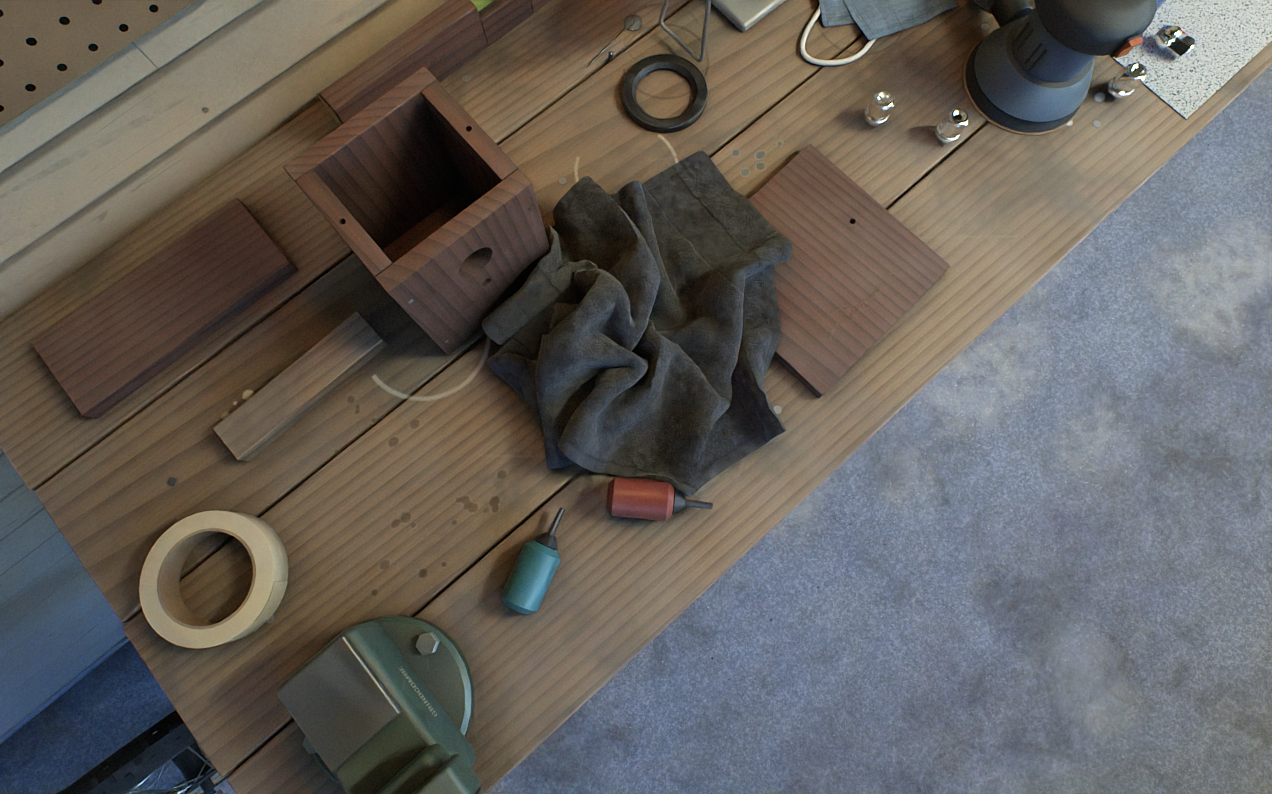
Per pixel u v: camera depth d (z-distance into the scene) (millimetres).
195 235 632
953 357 630
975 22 713
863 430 613
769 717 1389
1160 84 696
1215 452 1519
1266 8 718
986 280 647
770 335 609
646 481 575
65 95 529
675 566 585
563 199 624
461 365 625
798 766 1369
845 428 614
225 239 632
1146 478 1505
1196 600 1446
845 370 611
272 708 558
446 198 637
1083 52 588
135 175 626
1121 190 670
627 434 603
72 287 640
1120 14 561
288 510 594
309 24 626
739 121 685
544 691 562
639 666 1410
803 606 1439
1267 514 1488
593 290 557
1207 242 1635
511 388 620
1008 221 661
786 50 704
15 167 549
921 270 634
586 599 579
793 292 628
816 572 1455
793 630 1428
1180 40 684
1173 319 1590
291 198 662
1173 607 1443
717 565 586
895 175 672
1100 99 692
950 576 1454
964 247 655
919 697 1399
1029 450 1518
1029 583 1452
